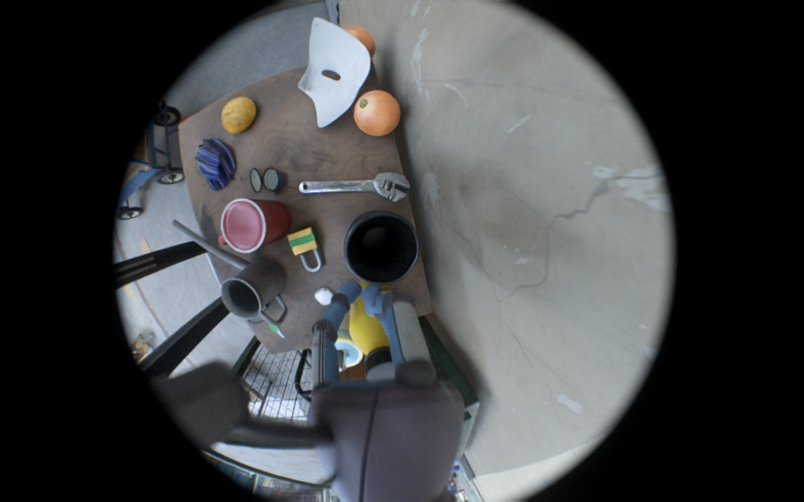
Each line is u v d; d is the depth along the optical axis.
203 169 0.184
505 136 0.105
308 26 0.524
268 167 0.241
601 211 0.057
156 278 0.709
